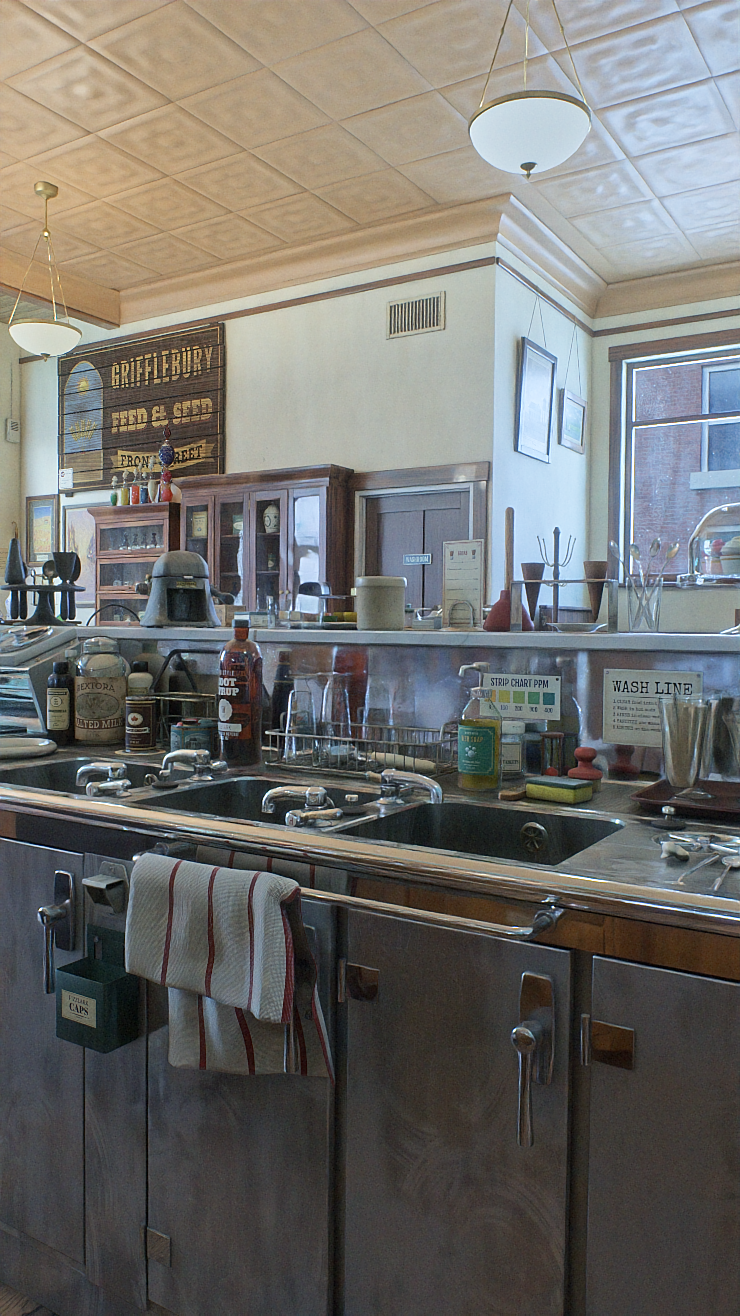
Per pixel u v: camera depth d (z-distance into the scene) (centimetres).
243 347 749.1
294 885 115.7
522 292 671.3
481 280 639.4
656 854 124.7
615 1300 101.5
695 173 575.9
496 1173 108.8
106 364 824.0
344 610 698.5
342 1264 122.8
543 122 333.3
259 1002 114.2
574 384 761.2
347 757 181.4
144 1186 139.0
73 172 581.3
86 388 838.0
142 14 429.0
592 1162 102.6
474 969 109.8
